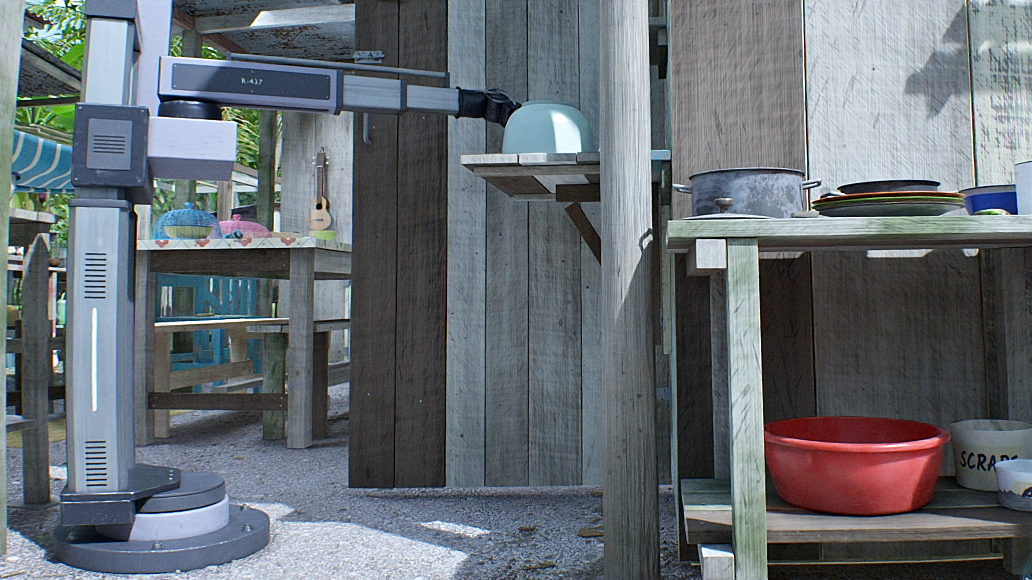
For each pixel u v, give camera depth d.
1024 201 1.361
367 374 2.438
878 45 1.801
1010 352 1.672
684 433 1.739
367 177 2.487
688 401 1.744
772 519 1.348
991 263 1.758
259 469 2.801
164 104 1.918
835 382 1.742
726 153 1.786
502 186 2.164
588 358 2.432
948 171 1.776
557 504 2.288
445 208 2.476
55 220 2.263
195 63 1.953
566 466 2.407
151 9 2.070
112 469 1.700
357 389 2.435
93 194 1.737
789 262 1.765
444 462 2.415
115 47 1.777
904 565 1.727
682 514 1.725
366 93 2.118
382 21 2.526
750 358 1.265
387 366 2.439
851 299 1.756
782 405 1.740
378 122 2.501
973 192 1.611
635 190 1.676
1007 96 1.787
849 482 1.342
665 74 2.300
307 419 3.238
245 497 2.389
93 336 1.707
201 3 5.172
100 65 1.760
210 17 5.253
